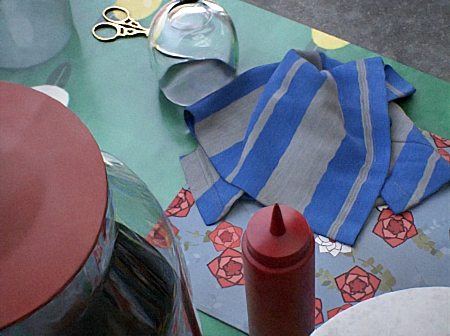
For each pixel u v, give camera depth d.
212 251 1.105
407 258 1.088
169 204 1.141
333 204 1.122
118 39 1.265
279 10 2.363
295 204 1.125
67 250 0.636
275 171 1.140
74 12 1.292
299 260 0.903
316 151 1.135
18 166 0.664
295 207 1.123
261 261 0.900
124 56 1.250
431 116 1.181
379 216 1.115
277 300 0.930
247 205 1.132
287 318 0.953
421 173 1.131
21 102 0.696
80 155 0.671
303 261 0.904
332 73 1.198
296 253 0.893
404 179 1.132
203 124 1.175
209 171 1.154
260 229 0.904
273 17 1.269
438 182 1.124
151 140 1.185
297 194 1.129
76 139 0.678
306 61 1.149
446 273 1.076
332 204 1.122
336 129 1.134
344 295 1.070
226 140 1.171
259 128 1.151
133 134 1.191
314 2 2.370
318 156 1.133
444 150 1.154
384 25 2.324
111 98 1.219
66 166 0.667
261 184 1.129
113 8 1.289
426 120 1.178
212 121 1.181
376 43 2.299
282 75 1.157
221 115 1.185
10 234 0.640
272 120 1.152
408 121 1.160
